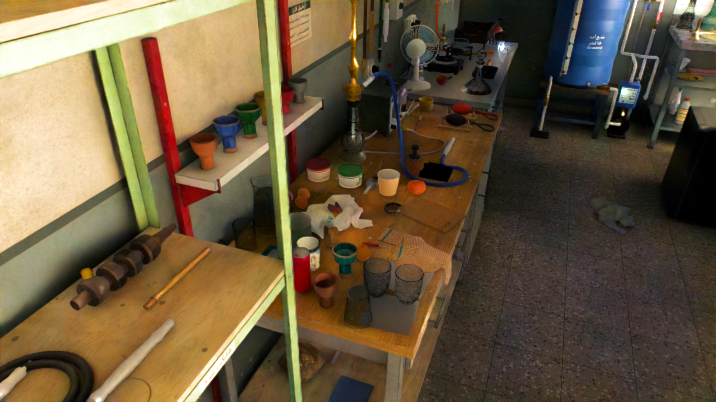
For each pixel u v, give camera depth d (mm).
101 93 1118
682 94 4536
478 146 2382
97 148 1136
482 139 2452
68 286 1134
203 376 908
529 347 2374
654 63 4501
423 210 1884
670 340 2417
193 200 1403
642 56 4425
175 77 1331
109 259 1172
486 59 3664
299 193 1933
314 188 2031
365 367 2066
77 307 994
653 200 3537
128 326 990
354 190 2019
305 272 1456
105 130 1148
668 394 2153
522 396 2140
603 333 2453
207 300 1055
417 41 2924
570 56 4177
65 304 1042
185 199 1412
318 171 2050
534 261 2936
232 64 1559
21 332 975
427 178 2108
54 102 1014
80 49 541
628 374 2242
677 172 3334
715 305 2627
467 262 2707
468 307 2603
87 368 883
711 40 3860
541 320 2526
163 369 901
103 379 881
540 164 4005
